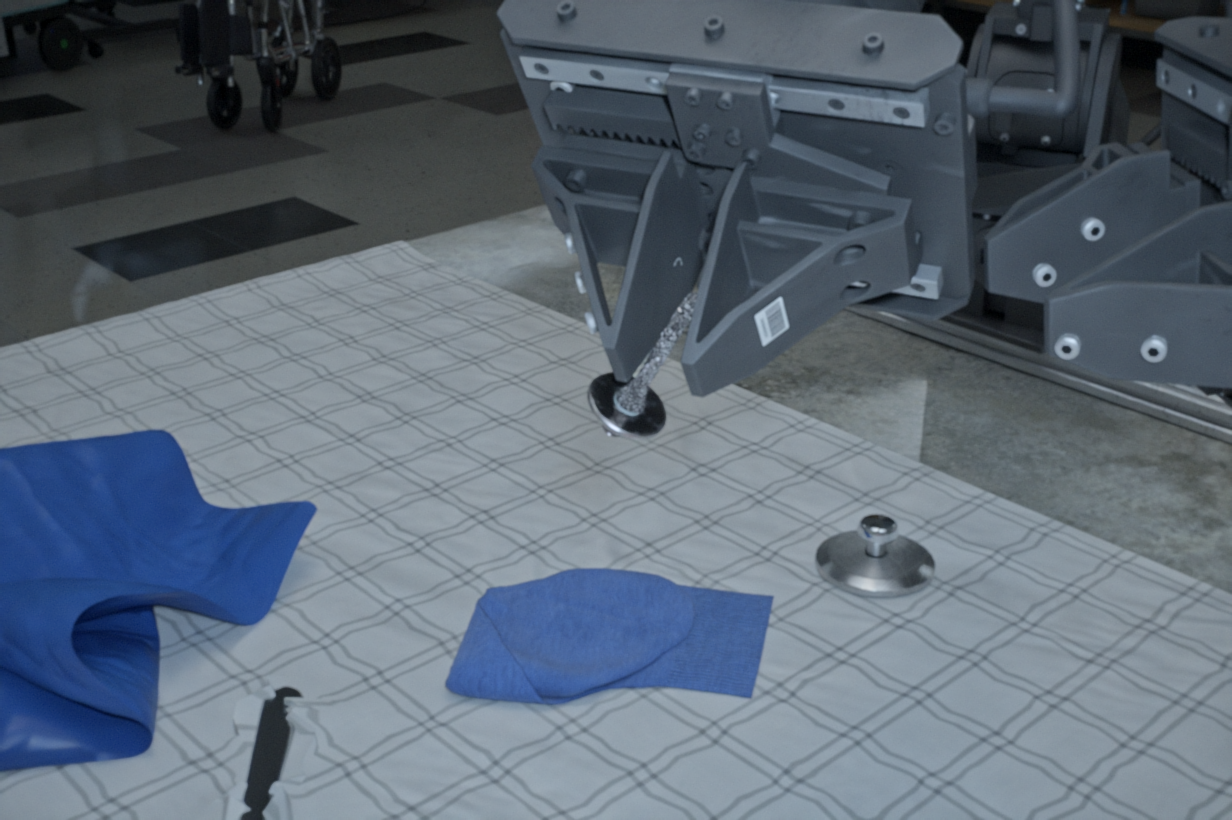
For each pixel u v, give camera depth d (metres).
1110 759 0.615
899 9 0.376
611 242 0.376
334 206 3.815
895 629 0.700
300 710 0.629
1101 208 0.378
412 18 6.069
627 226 0.367
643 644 0.680
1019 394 0.940
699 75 0.340
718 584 0.735
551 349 1.001
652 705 0.647
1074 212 0.378
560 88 0.372
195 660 0.676
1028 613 0.713
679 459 0.856
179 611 0.712
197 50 4.208
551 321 1.046
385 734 0.628
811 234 0.345
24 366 0.971
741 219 0.352
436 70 5.219
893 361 0.987
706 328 0.345
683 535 0.778
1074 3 0.382
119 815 0.582
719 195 0.378
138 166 4.136
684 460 0.855
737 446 0.872
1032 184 0.918
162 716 0.639
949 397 0.936
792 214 0.359
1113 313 0.338
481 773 0.605
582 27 0.352
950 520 0.794
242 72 5.182
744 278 0.363
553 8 0.358
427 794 0.594
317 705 0.638
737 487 0.826
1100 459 0.860
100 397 0.930
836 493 0.820
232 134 4.443
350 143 4.357
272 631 0.697
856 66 0.326
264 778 0.594
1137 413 0.916
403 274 1.131
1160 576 0.743
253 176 4.053
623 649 0.677
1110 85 0.889
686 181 0.367
